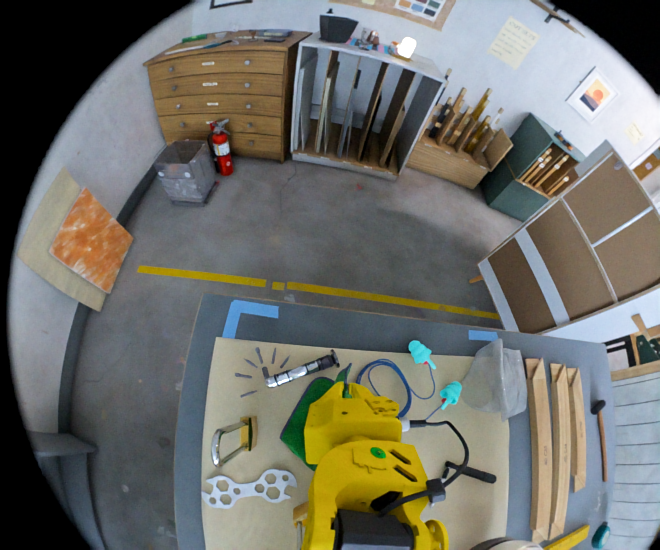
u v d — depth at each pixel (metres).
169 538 0.669
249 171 1.486
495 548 0.219
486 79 1.290
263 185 1.475
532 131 1.474
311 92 1.417
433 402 0.353
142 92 0.733
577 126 1.423
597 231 0.783
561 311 1.042
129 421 0.815
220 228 1.286
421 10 0.831
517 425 0.382
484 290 1.694
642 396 0.818
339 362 0.335
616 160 0.588
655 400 0.737
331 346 0.341
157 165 0.933
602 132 1.358
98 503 0.561
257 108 1.129
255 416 0.273
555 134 1.365
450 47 1.095
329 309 0.359
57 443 0.442
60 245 0.558
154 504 0.715
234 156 1.501
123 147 0.835
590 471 0.398
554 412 0.410
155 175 1.256
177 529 0.194
